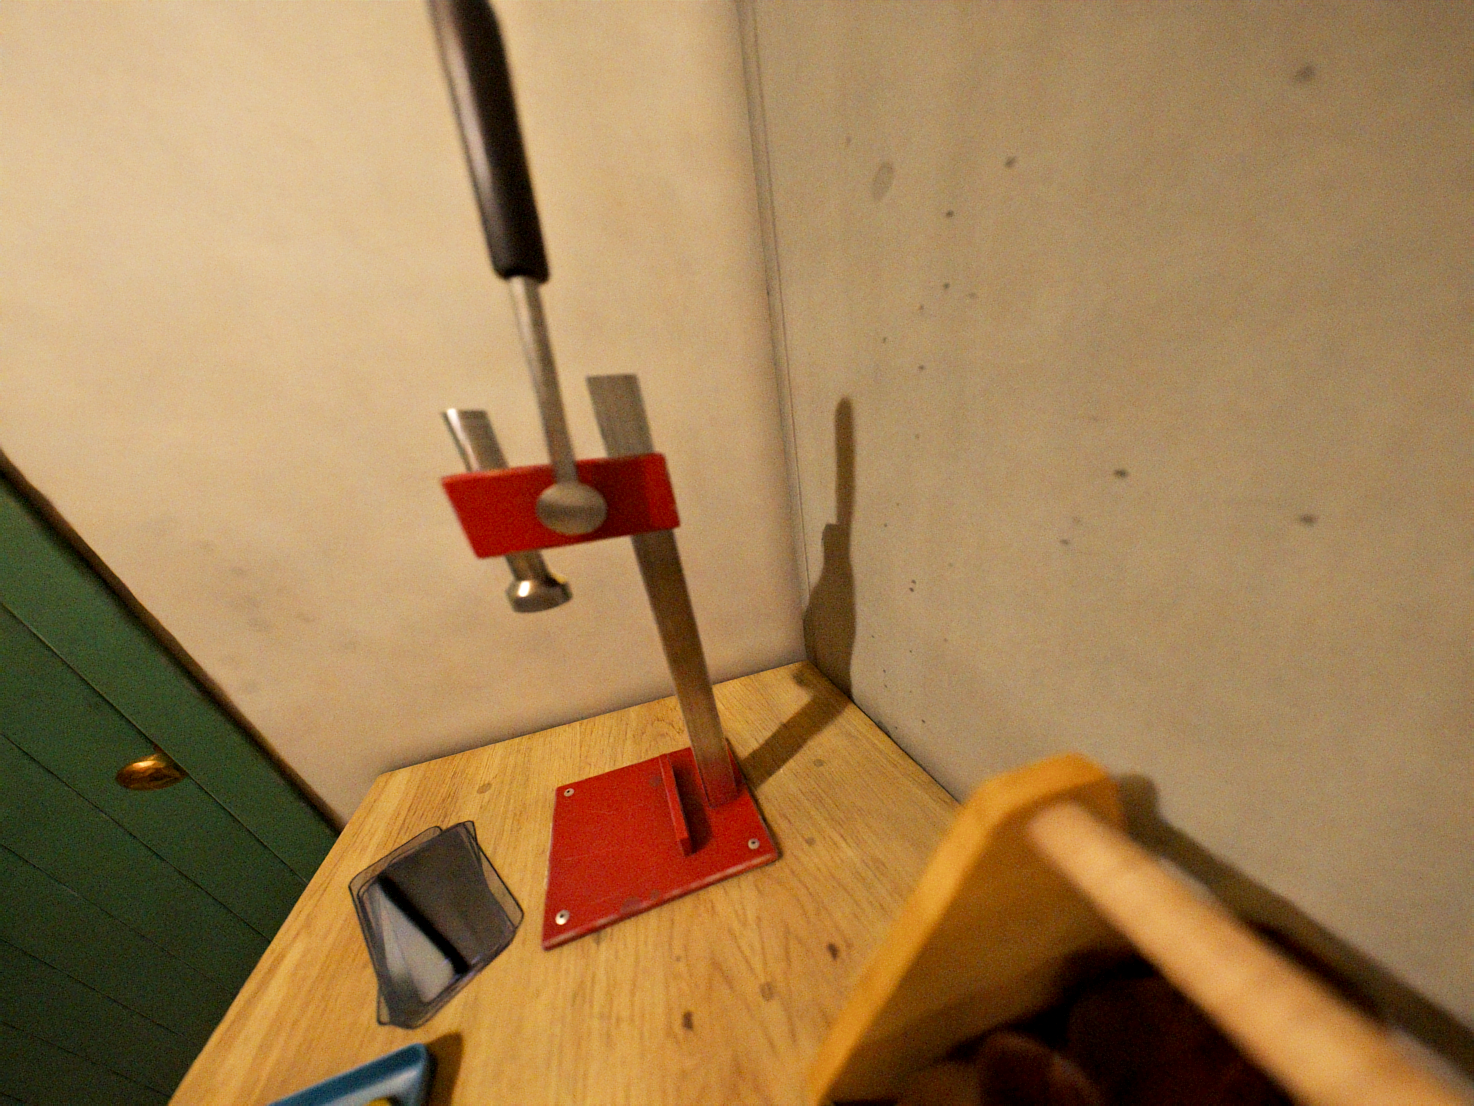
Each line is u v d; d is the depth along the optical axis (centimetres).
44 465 31.1
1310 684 14.9
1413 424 11.6
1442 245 10.5
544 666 49.8
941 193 22.3
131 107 26.6
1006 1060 16.7
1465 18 9.6
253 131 28.4
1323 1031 6.8
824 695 52.9
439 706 47.6
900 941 12.7
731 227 39.3
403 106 30.1
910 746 41.9
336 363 34.1
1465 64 9.7
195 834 52.3
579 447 42.2
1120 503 18.7
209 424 33.1
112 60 25.8
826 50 26.6
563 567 46.2
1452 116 10.0
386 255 32.7
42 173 26.5
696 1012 24.9
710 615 54.6
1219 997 7.6
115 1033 58.9
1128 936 17.4
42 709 43.0
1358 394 12.3
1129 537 18.8
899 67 22.5
